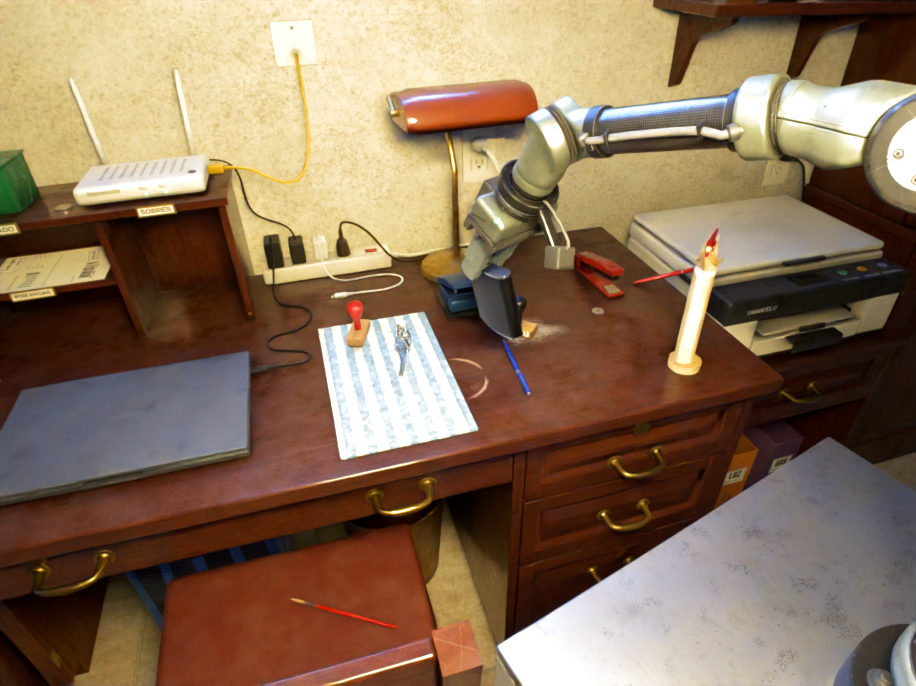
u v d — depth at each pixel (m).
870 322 1.173
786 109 0.394
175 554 0.739
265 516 0.747
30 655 1.088
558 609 0.591
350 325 0.995
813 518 0.677
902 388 1.483
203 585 0.922
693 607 0.590
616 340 0.954
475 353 0.929
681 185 1.359
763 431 1.559
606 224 1.360
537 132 0.549
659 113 0.468
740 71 1.235
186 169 0.910
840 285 1.080
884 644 0.508
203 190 0.901
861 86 0.365
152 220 1.035
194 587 0.919
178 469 0.725
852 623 0.571
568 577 1.057
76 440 0.748
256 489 0.704
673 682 0.529
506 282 0.717
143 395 0.822
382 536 0.997
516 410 0.816
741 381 0.862
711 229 1.210
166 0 0.886
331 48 0.991
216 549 0.755
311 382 0.874
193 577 0.934
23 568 0.681
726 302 1.034
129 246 0.978
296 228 1.153
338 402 0.830
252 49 0.958
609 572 1.091
